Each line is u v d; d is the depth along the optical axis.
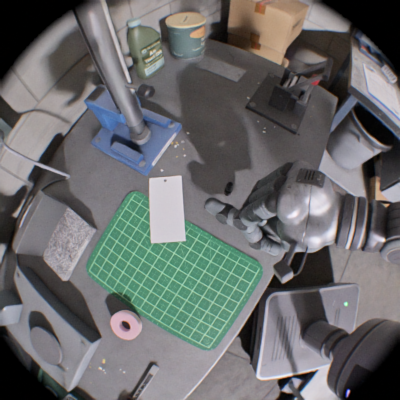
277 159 0.526
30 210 0.361
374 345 0.362
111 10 0.370
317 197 0.256
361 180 1.224
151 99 0.574
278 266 0.263
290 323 0.935
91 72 0.505
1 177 0.384
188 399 1.044
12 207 0.469
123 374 0.394
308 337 0.848
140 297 0.445
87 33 0.183
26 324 0.358
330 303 0.952
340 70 1.002
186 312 0.438
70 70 0.425
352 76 0.575
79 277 0.455
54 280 0.450
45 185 0.505
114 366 0.399
